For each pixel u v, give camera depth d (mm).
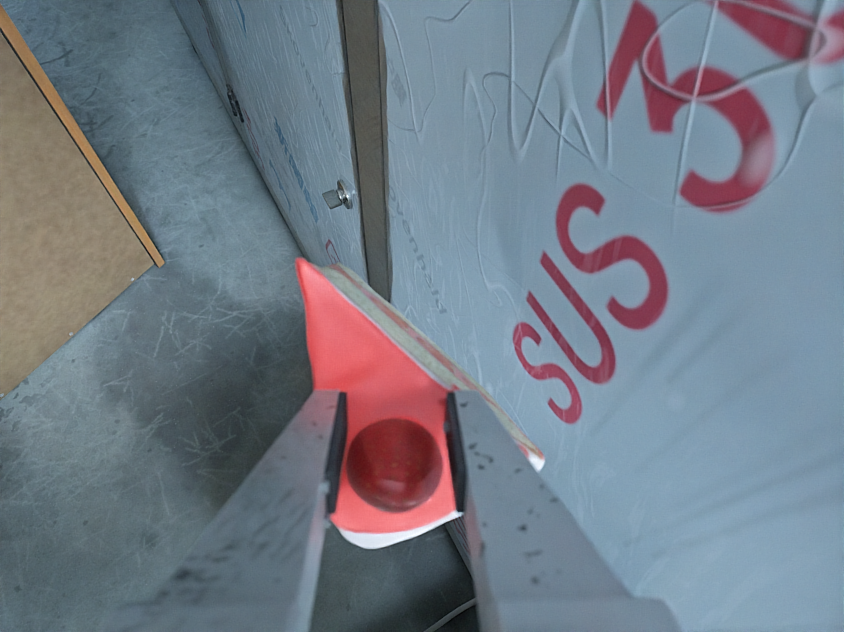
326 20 393
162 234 1296
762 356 162
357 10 335
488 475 116
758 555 201
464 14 231
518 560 95
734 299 163
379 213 473
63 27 1665
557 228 233
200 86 1554
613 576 93
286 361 1144
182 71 1583
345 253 684
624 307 213
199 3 967
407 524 161
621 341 224
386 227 477
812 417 155
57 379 1111
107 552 957
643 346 212
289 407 1095
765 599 208
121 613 82
